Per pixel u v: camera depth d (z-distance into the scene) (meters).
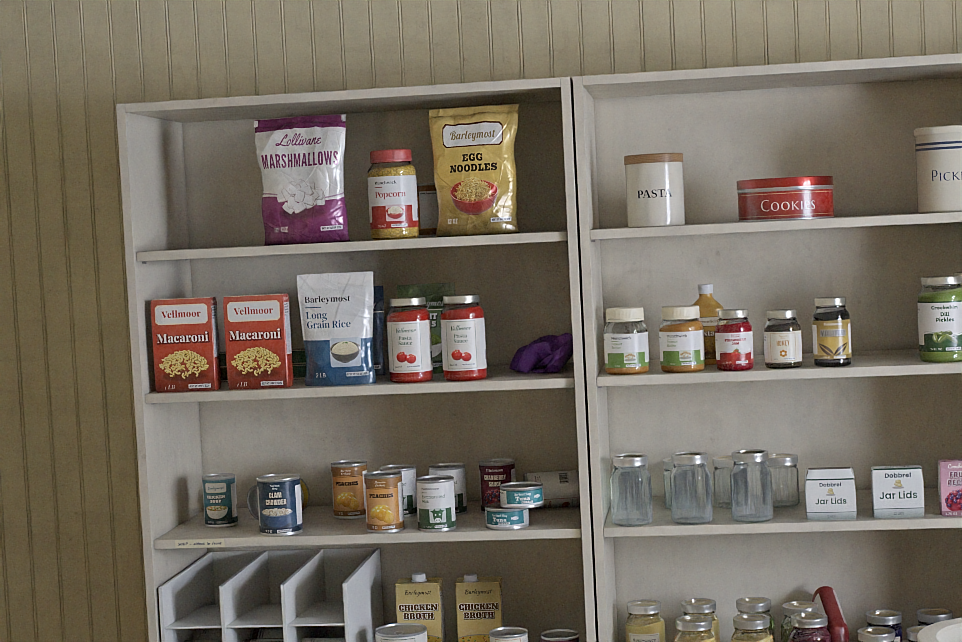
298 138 3.334
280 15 3.677
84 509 3.797
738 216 3.316
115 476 3.783
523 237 3.249
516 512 3.300
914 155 3.507
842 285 3.541
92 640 3.813
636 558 3.628
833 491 3.224
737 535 3.599
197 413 3.711
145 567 3.368
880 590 3.570
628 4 3.584
